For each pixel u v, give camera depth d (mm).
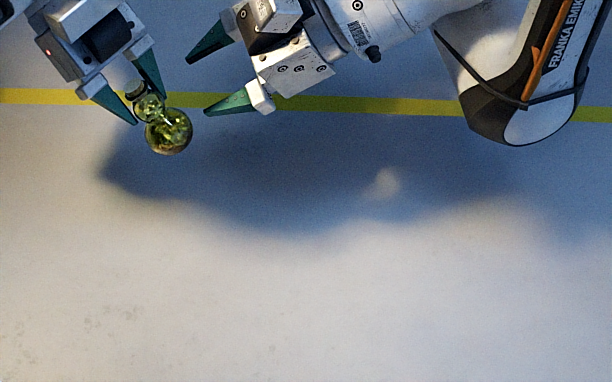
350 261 1149
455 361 1106
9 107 1227
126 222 1172
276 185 1183
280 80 1016
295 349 1115
